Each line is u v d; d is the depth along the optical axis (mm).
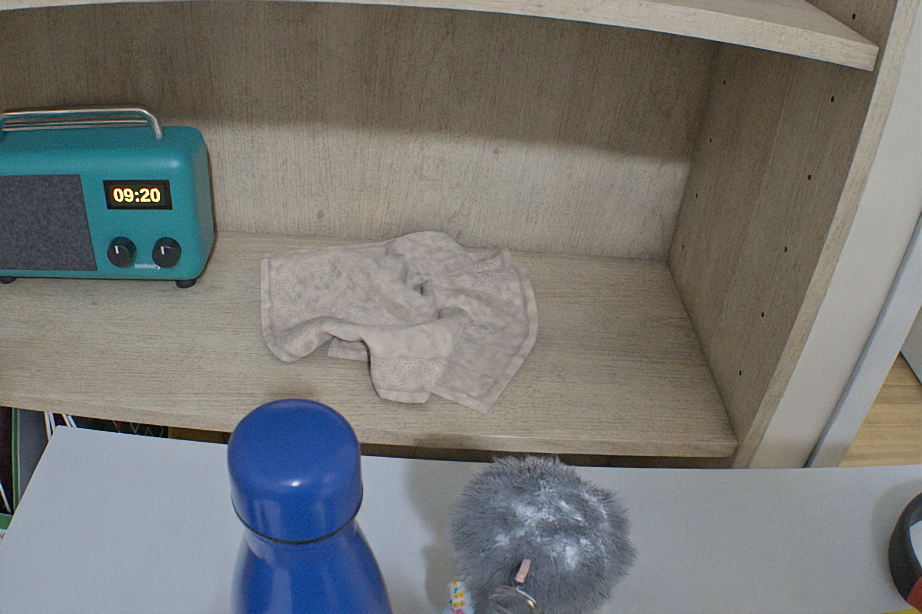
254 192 812
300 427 219
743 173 647
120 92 739
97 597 432
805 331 542
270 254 798
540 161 791
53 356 639
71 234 678
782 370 564
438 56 725
